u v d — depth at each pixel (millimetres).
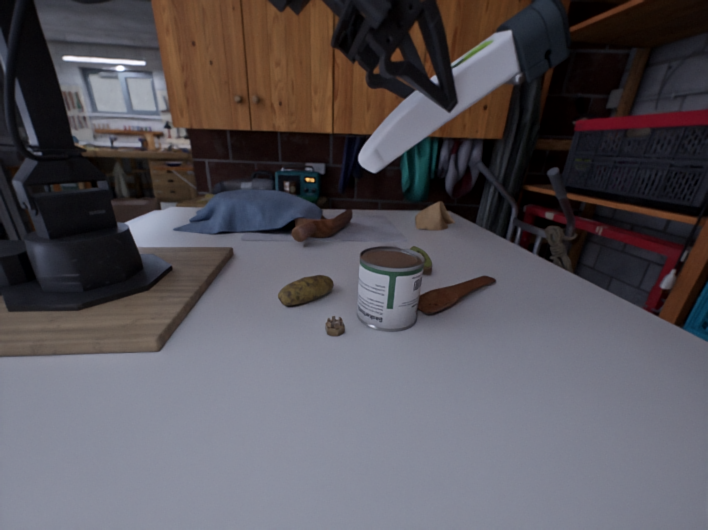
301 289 463
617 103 1542
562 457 253
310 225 766
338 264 644
